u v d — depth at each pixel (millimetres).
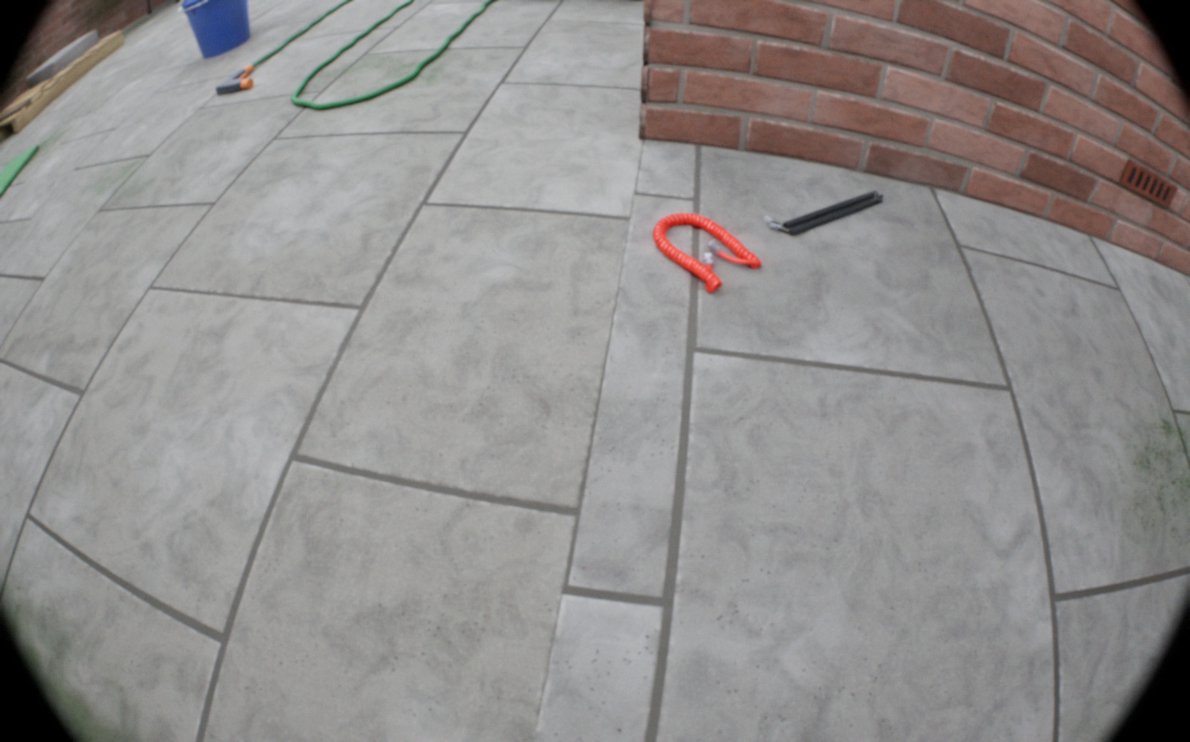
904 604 489
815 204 901
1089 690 374
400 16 1606
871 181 960
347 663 457
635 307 746
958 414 634
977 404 643
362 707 430
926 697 421
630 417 641
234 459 594
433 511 566
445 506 570
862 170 972
